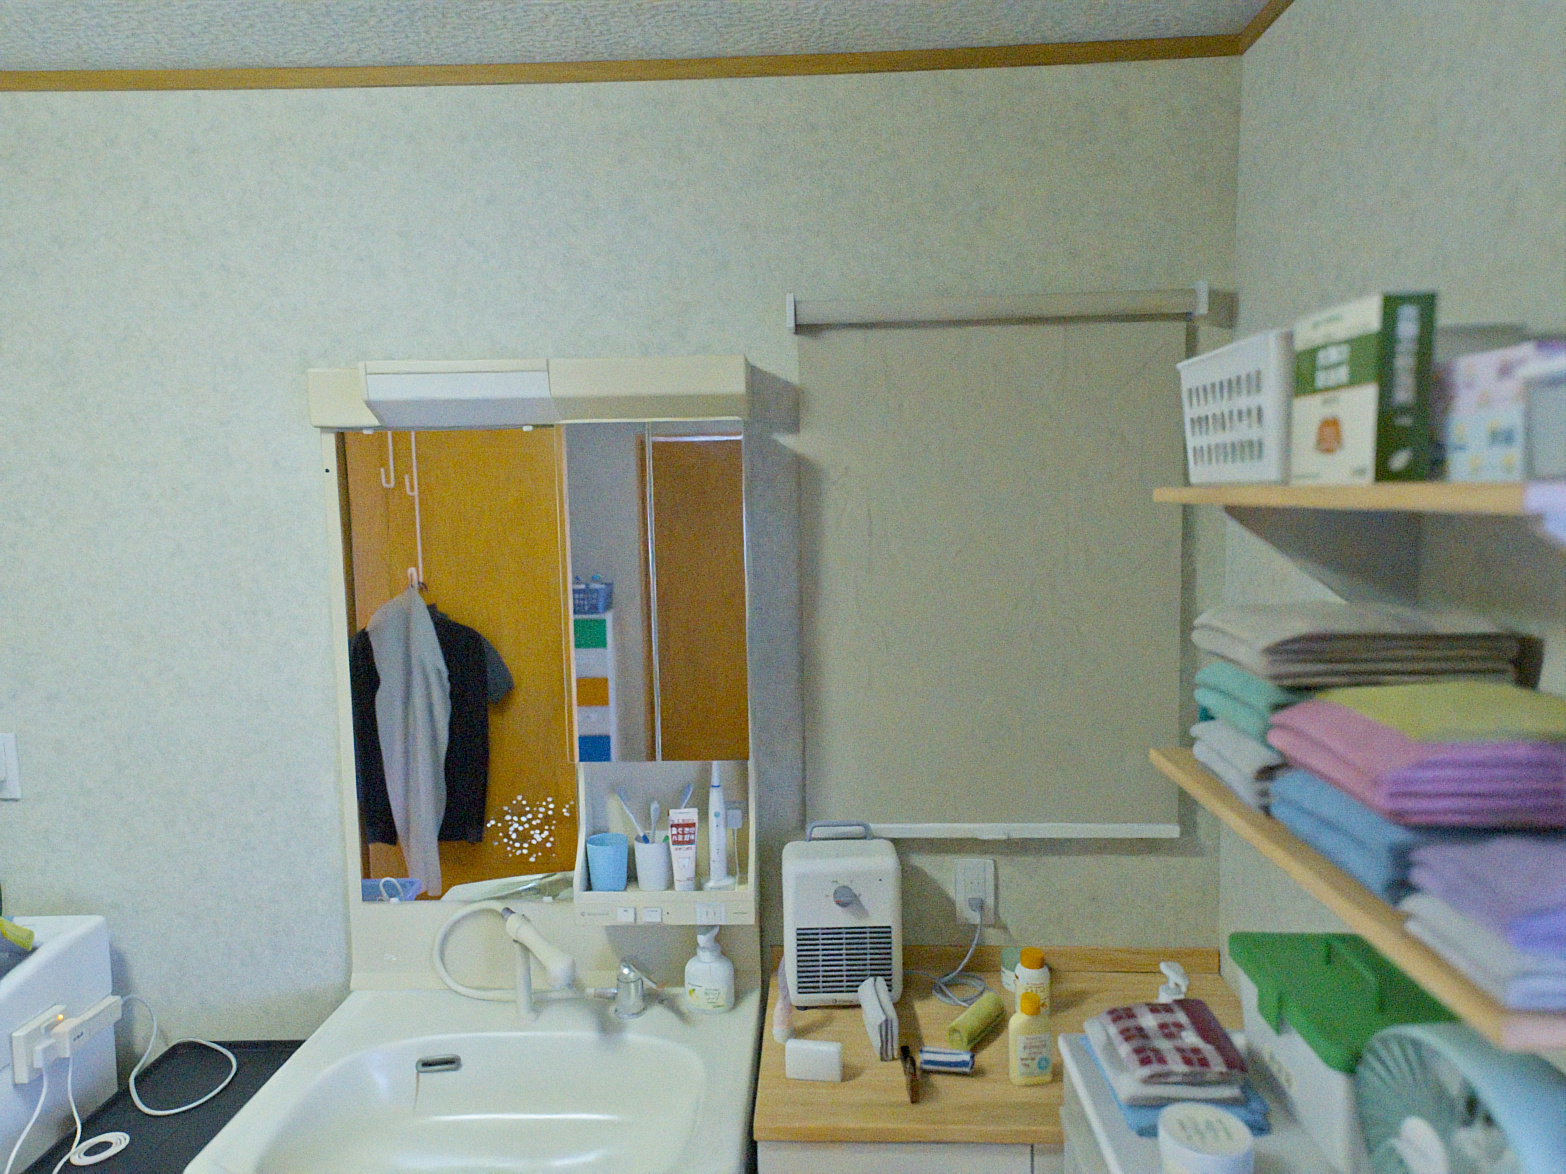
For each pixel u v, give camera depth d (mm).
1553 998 643
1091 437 1699
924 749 1756
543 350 1738
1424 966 708
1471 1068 799
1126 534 1711
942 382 1701
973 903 1771
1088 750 1745
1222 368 1087
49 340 1769
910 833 1760
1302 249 1448
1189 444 1203
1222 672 1108
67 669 1826
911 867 1803
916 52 1656
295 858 1845
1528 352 725
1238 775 1036
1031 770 1752
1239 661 1050
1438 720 795
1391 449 807
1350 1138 1041
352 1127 1593
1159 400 1689
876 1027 1518
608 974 1815
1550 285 968
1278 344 966
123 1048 1893
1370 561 1178
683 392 1619
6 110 1733
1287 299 1494
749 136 1690
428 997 1808
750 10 1514
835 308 1655
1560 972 640
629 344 1731
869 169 1688
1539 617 985
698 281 1716
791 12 1522
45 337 1769
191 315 1755
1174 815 1750
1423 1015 1085
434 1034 1685
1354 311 828
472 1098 1666
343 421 1711
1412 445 807
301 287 1743
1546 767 775
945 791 1762
